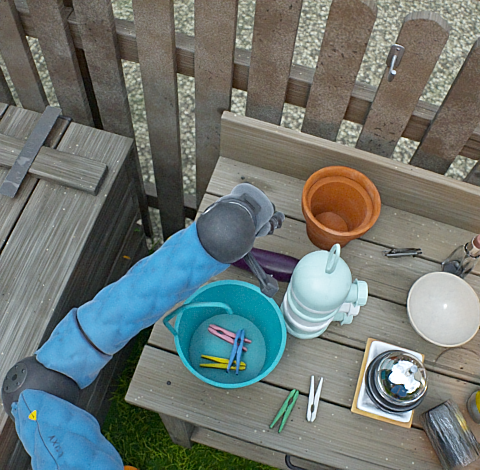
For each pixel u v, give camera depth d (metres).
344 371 0.938
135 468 1.557
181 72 1.128
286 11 0.887
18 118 1.107
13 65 1.235
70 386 0.673
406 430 0.900
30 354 0.911
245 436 0.886
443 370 0.945
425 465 0.877
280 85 1.045
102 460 0.548
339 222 1.046
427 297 0.980
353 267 1.019
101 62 1.139
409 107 0.988
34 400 0.619
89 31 1.065
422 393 0.839
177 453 1.616
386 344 0.910
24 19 1.117
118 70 1.147
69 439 0.566
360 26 0.867
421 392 0.831
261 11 0.902
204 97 1.143
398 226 1.059
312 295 0.798
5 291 0.955
